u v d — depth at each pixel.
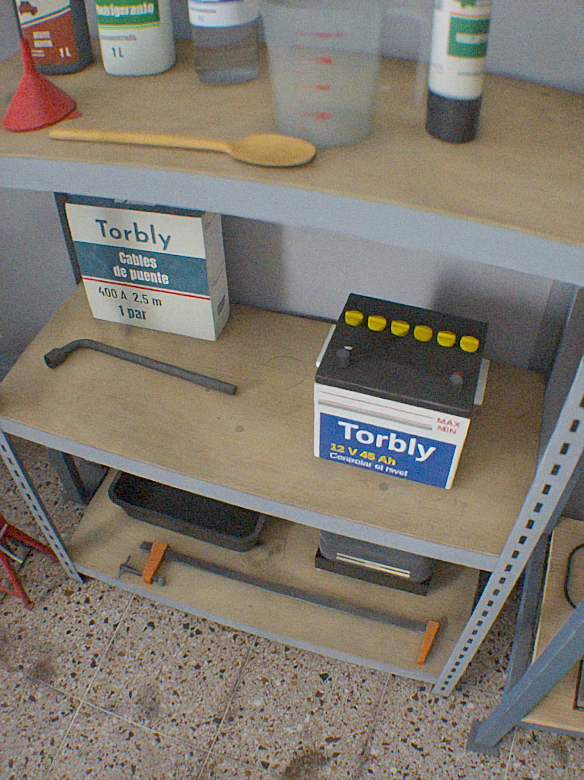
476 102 0.615
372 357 0.910
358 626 1.343
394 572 1.344
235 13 0.683
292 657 1.398
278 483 0.983
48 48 0.788
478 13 0.541
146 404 1.088
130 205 1.032
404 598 1.383
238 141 0.630
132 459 1.017
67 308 1.253
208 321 1.151
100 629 1.437
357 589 1.401
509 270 1.031
